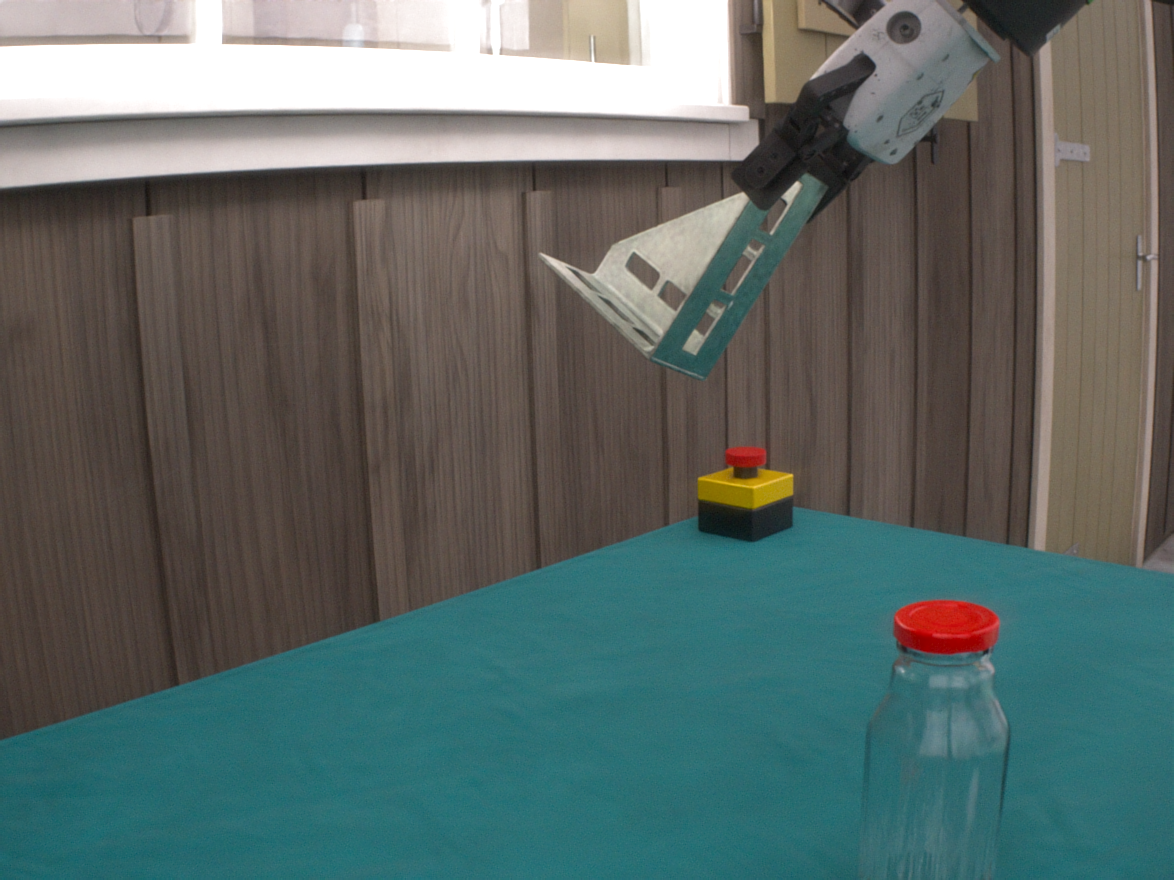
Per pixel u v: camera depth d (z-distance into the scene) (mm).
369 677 880
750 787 695
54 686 1040
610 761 738
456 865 621
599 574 1102
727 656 898
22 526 1003
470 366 1390
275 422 1199
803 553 1139
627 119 1514
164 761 742
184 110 1034
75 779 712
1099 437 3148
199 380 1127
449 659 912
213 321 1131
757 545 1170
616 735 774
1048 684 808
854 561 1108
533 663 899
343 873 613
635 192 1570
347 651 932
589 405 1551
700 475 1748
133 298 1062
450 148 1301
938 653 490
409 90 1226
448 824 665
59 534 1032
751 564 1113
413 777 723
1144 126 3278
